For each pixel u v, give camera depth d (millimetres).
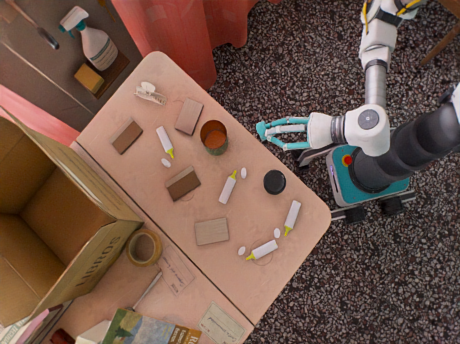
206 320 993
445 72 1833
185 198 1048
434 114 835
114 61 1287
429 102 1814
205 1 1507
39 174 1024
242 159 1058
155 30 1295
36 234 1046
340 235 1739
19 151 893
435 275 1688
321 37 1896
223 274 1010
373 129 732
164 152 1072
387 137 763
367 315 1677
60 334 983
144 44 1249
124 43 1417
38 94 1204
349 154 1392
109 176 1073
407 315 1668
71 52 1207
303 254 1008
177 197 1040
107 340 832
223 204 1040
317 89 1855
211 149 980
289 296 1709
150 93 1060
